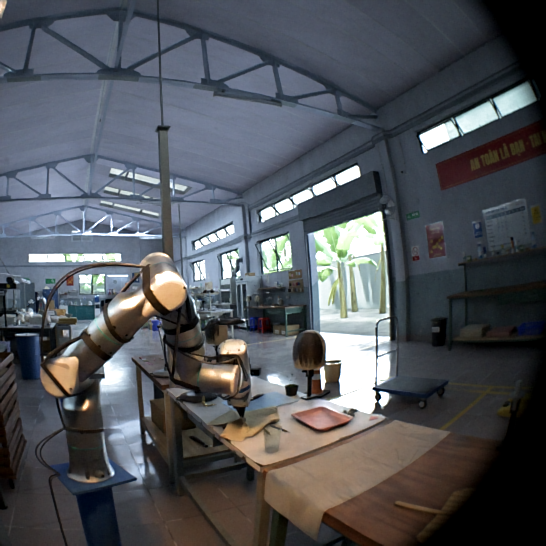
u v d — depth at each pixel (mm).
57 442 2646
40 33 5108
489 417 1636
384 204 5995
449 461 574
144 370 2551
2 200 10569
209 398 1651
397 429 911
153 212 17919
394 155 6050
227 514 1532
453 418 1943
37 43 5347
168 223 2138
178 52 6181
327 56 5346
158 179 13416
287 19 4755
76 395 997
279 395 1615
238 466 1925
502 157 3524
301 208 9077
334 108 6823
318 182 8811
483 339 3453
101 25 5453
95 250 21450
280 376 4796
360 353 5454
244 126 8462
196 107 8027
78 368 917
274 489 783
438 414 2147
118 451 2538
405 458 698
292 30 4979
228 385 1032
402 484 574
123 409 3725
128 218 19357
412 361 4120
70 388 906
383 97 5913
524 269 3181
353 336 7390
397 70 5015
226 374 1047
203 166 11267
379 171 6517
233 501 1676
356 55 5066
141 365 2695
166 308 892
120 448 2603
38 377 5108
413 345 5116
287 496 720
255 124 8260
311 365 1458
